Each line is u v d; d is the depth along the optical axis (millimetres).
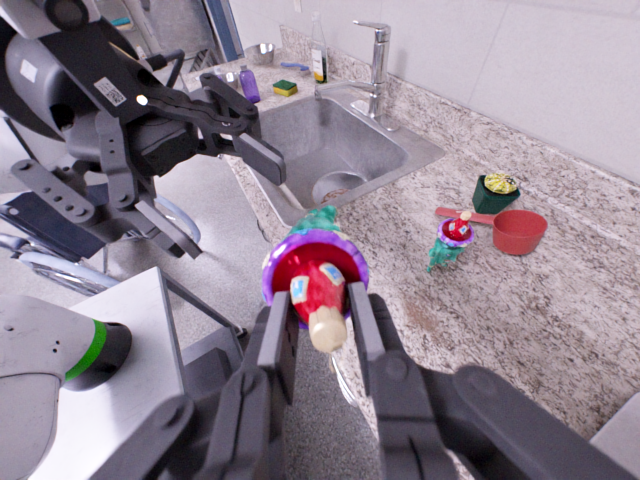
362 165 957
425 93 710
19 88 145
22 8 101
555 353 371
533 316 405
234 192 2063
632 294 412
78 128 144
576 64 433
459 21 566
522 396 52
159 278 694
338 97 950
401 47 735
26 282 1687
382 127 789
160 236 124
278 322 84
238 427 54
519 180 587
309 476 970
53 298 1588
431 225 538
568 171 496
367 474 958
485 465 57
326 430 1052
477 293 437
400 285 460
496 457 58
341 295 91
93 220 121
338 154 1092
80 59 124
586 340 377
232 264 1620
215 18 2653
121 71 136
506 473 55
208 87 173
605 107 426
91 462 454
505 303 422
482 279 452
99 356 513
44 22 109
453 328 405
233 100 170
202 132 162
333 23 959
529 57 485
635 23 362
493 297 430
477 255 483
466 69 600
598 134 449
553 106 487
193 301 883
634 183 430
